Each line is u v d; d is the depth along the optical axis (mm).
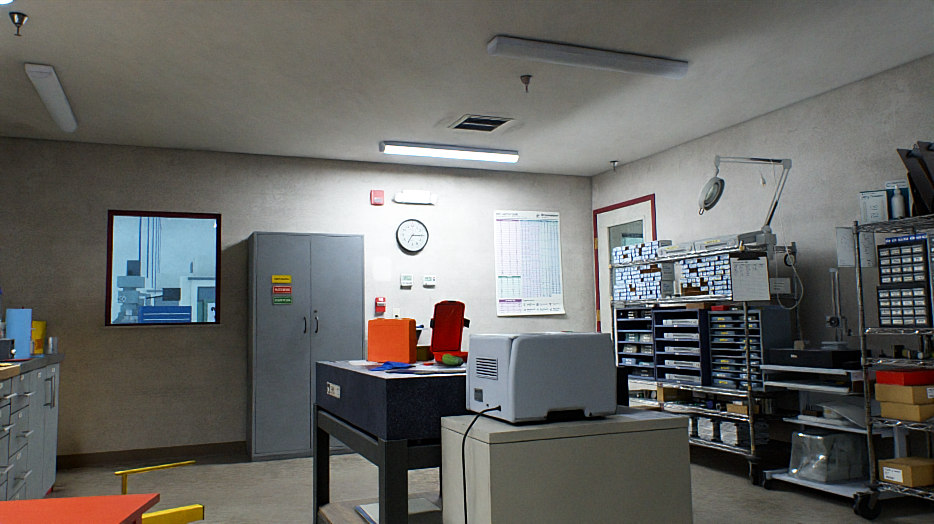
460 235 6925
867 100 4556
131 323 5825
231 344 6064
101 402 5671
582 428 2082
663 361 5528
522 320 7091
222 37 3734
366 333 6500
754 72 4422
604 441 2106
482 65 4204
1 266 5503
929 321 3566
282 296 5807
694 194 6037
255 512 4115
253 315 5711
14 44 3792
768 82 4617
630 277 5847
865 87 4571
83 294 5690
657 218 6491
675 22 3650
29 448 3705
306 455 5776
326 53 3976
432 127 5520
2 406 3154
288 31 3671
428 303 6744
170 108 4930
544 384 2112
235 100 4778
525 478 2003
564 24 3645
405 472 2298
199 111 5009
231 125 5371
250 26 3603
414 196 6722
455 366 2860
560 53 3901
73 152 5752
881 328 3755
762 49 4045
